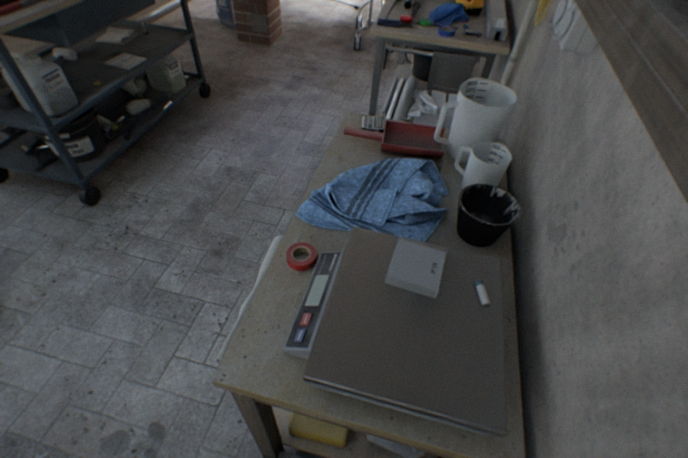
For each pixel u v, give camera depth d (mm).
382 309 629
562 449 497
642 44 208
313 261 764
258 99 2702
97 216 1849
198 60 2475
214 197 1982
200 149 2262
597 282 503
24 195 1924
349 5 4227
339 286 656
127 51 2173
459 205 796
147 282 1603
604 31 260
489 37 1399
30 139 2030
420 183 902
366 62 3218
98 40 2227
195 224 1844
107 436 1201
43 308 1497
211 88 2779
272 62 3129
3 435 1189
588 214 567
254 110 2597
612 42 244
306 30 3652
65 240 1737
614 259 476
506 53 1364
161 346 1413
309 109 2641
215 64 3053
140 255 1699
